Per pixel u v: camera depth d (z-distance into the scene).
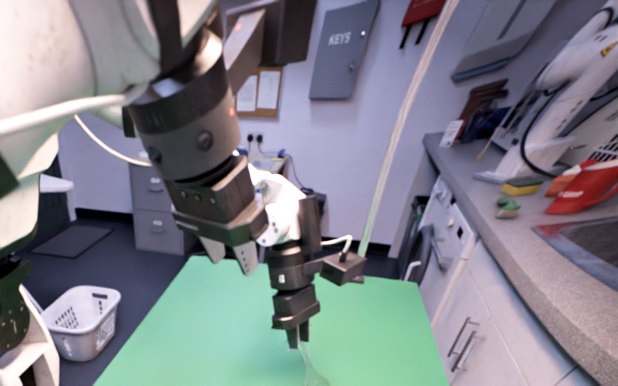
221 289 1.214
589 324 0.837
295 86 2.933
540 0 2.499
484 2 2.596
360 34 2.650
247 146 3.278
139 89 0.259
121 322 2.564
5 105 0.200
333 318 1.082
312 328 1.042
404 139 2.925
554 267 1.056
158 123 0.310
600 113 1.822
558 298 0.928
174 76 0.288
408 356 0.947
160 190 3.097
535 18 2.520
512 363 1.061
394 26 2.673
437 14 2.602
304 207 0.669
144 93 0.298
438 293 1.742
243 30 0.347
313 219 0.676
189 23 0.250
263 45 0.350
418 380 0.877
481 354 1.245
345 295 1.186
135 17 0.224
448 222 1.741
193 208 0.398
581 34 1.640
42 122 0.210
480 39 2.560
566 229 1.256
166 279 3.062
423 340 1.002
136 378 0.875
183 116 0.303
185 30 0.249
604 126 1.737
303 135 3.102
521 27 2.533
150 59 0.242
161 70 0.249
